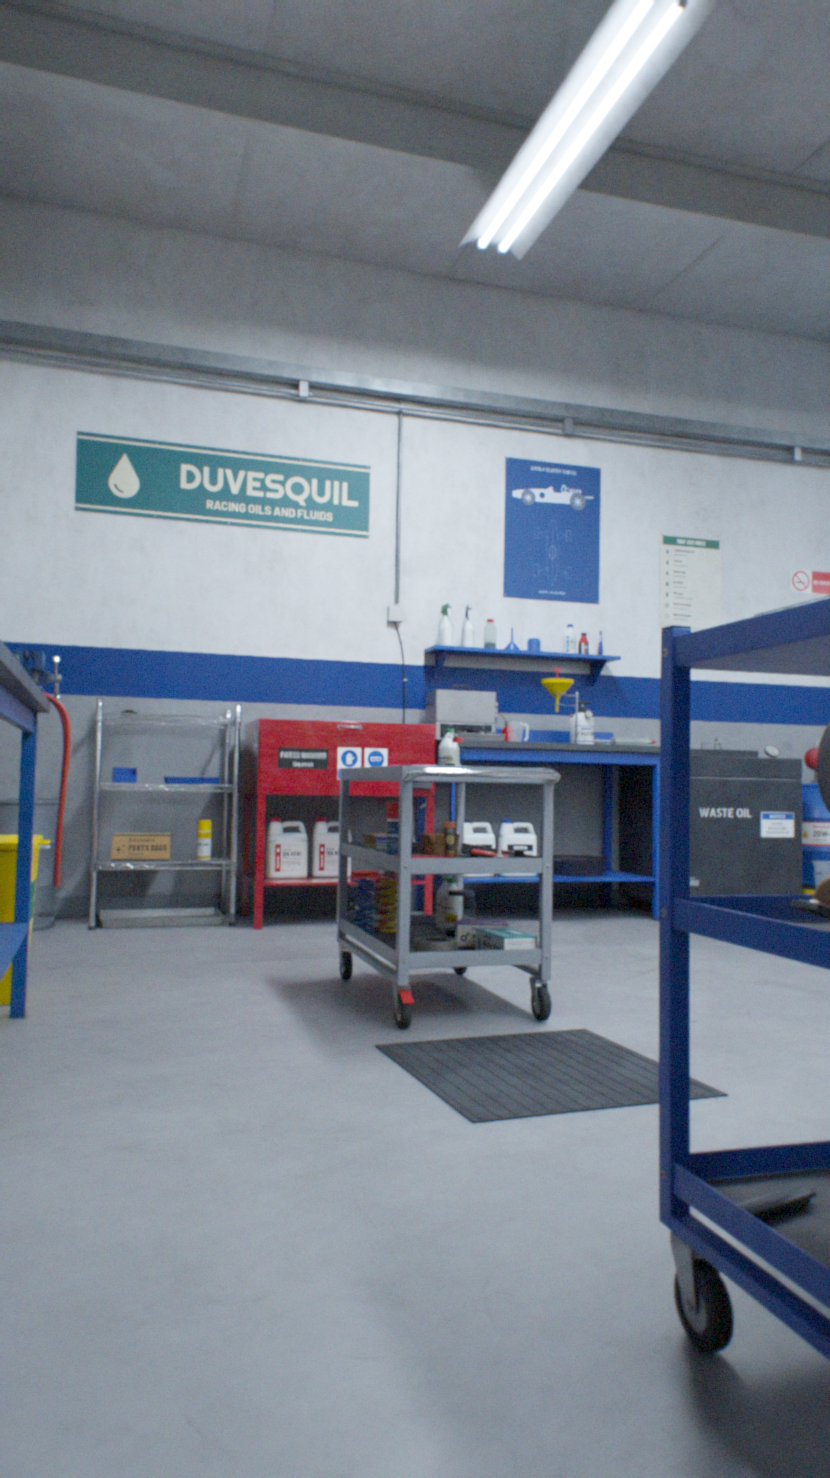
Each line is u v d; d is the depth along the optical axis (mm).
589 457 5860
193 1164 1790
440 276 5631
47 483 4978
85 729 4983
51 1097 2155
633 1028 2855
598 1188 1716
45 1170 1758
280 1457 1031
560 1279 1401
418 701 5495
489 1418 1097
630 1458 1041
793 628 1087
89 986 3302
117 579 5056
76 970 3575
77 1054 2490
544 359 5799
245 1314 1296
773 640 1119
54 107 4329
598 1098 2191
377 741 4808
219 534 5214
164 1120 2017
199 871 5116
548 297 5821
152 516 5115
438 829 5500
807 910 1296
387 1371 1178
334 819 5332
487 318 5704
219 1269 1412
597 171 4466
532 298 5791
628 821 5694
